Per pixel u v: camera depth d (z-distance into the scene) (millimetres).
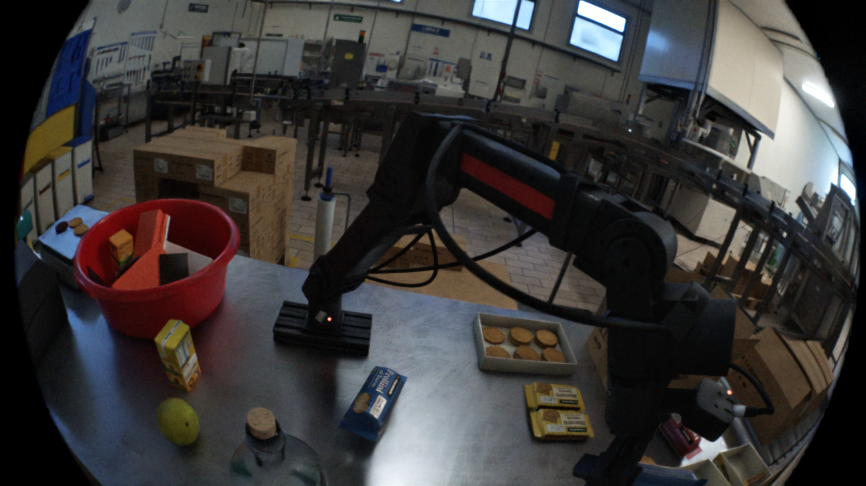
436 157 273
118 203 2441
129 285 517
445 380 642
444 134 352
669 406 252
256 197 1640
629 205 282
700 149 5203
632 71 8690
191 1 4995
